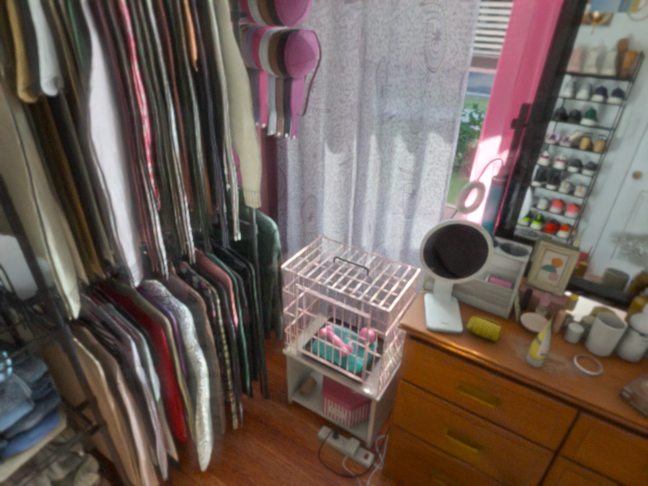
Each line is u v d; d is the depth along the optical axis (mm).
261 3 1078
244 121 1147
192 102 1040
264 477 1576
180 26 941
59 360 1205
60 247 801
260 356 1643
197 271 1386
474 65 1494
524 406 1065
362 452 1640
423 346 1167
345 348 1597
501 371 1056
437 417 1260
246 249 1639
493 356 1077
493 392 1100
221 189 1069
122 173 851
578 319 1210
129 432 1160
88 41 823
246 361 1536
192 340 1219
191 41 899
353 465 1625
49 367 1327
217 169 1042
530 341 1127
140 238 1092
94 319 1115
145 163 884
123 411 1254
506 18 1389
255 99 1399
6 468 931
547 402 1024
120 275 1315
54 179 828
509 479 1210
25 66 656
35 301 1019
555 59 1060
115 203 820
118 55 864
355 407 1644
